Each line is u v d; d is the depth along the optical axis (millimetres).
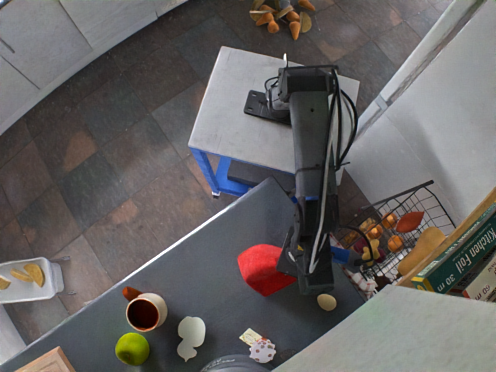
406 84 1027
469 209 1078
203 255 989
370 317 452
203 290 974
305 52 2073
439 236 1134
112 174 1955
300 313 963
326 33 2097
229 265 985
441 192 1192
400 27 2115
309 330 955
